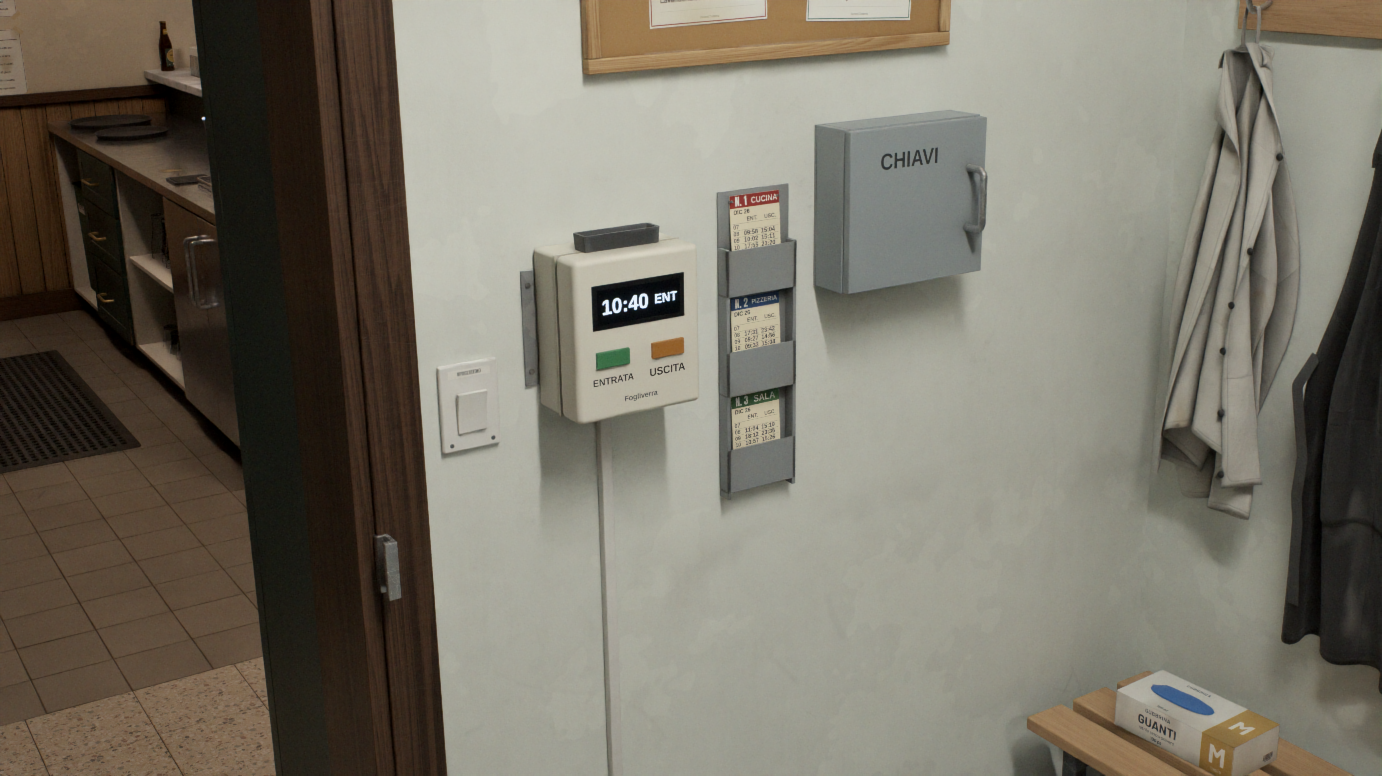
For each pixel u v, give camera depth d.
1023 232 2.532
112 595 4.326
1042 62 2.462
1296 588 2.522
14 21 6.937
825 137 2.234
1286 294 2.515
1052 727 2.692
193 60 6.927
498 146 1.991
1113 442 2.781
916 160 2.260
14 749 3.544
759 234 2.236
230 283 2.617
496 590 2.155
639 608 2.298
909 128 2.239
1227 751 2.506
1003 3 2.388
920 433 2.519
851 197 2.213
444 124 1.944
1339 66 2.384
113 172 6.144
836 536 2.475
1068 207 2.573
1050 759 2.908
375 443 1.988
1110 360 2.723
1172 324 2.635
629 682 2.322
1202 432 2.585
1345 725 2.586
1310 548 2.526
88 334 6.961
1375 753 2.545
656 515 2.272
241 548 4.626
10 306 7.212
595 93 2.047
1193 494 2.719
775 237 2.252
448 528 2.090
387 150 1.899
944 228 2.323
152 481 5.175
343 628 2.133
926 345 2.478
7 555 4.605
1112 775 2.571
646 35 2.053
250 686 3.815
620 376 2.040
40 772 3.448
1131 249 2.681
